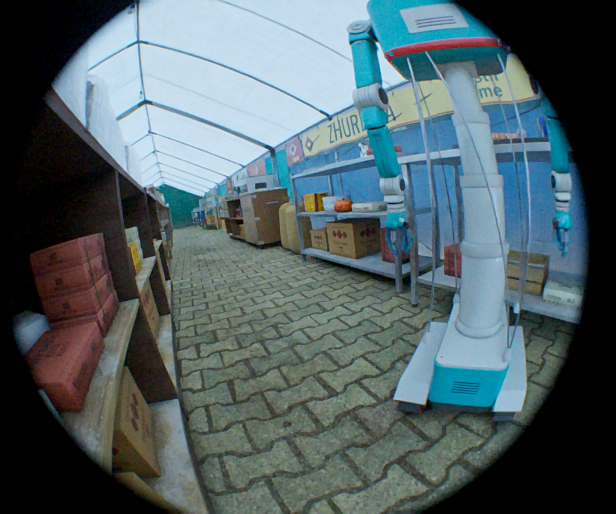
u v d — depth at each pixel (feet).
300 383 3.229
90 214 1.942
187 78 9.119
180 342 4.638
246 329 5.007
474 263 2.061
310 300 6.061
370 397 2.704
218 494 1.469
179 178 38.354
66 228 1.829
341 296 6.010
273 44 6.142
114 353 1.201
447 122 5.722
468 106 1.772
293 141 13.074
